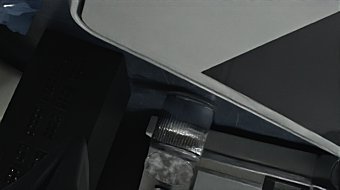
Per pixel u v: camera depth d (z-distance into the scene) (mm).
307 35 71
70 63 194
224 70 110
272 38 78
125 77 232
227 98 138
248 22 75
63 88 189
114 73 194
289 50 81
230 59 100
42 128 181
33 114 185
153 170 241
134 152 483
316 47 75
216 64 106
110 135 253
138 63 207
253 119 242
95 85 191
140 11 88
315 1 58
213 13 76
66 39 198
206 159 314
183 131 220
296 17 66
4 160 173
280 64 91
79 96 188
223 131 321
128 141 495
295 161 260
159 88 248
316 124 130
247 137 311
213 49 96
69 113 185
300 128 142
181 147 217
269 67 95
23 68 363
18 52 292
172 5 79
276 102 122
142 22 94
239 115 245
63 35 199
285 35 75
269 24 72
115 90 211
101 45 197
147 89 263
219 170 306
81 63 193
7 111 181
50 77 189
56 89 188
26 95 185
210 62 106
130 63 213
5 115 180
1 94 292
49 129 182
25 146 178
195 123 223
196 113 225
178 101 228
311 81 94
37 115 182
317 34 69
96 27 109
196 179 313
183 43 99
